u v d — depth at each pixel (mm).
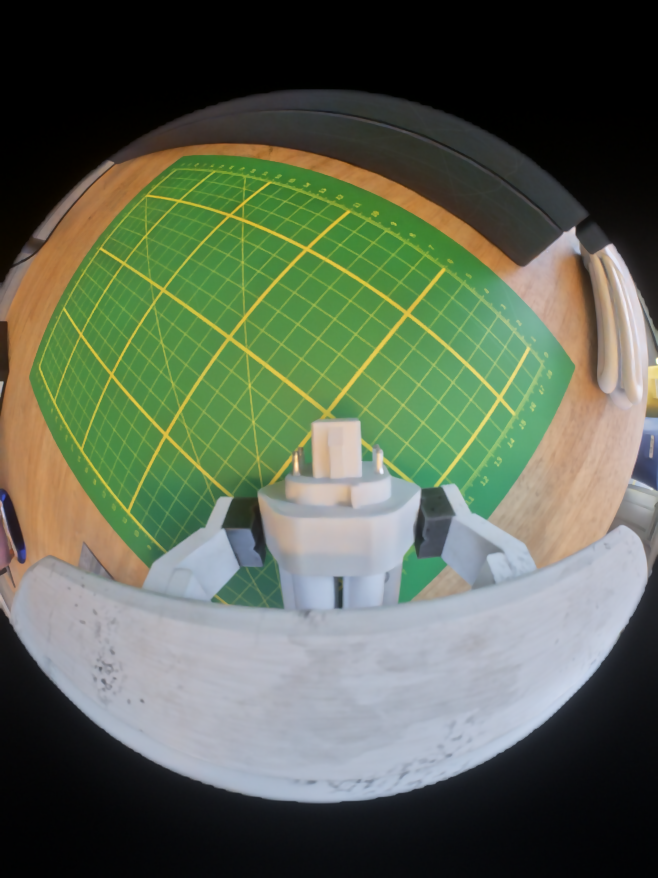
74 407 123
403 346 103
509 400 100
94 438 122
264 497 82
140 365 115
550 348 94
